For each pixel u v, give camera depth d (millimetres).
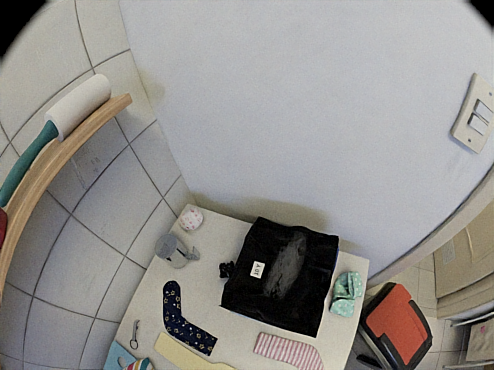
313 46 169
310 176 371
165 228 548
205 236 517
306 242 375
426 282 975
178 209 588
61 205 213
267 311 306
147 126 365
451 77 96
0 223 54
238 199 549
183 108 334
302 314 302
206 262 474
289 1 120
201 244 504
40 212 168
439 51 80
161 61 242
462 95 101
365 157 279
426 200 274
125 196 371
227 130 351
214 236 515
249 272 368
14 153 87
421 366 640
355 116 230
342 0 96
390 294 570
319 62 186
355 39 137
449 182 215
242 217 632
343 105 225
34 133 117
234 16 156
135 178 386
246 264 378
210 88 278
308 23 142
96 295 319
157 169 448
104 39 148
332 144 290
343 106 226
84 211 270
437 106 143
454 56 68
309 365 316
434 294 909
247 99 278
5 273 51
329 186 371
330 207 422
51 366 128
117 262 383
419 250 375
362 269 431
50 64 79
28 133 104
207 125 356
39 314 148
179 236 522
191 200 645
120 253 389
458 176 194
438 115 152
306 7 122
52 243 200
